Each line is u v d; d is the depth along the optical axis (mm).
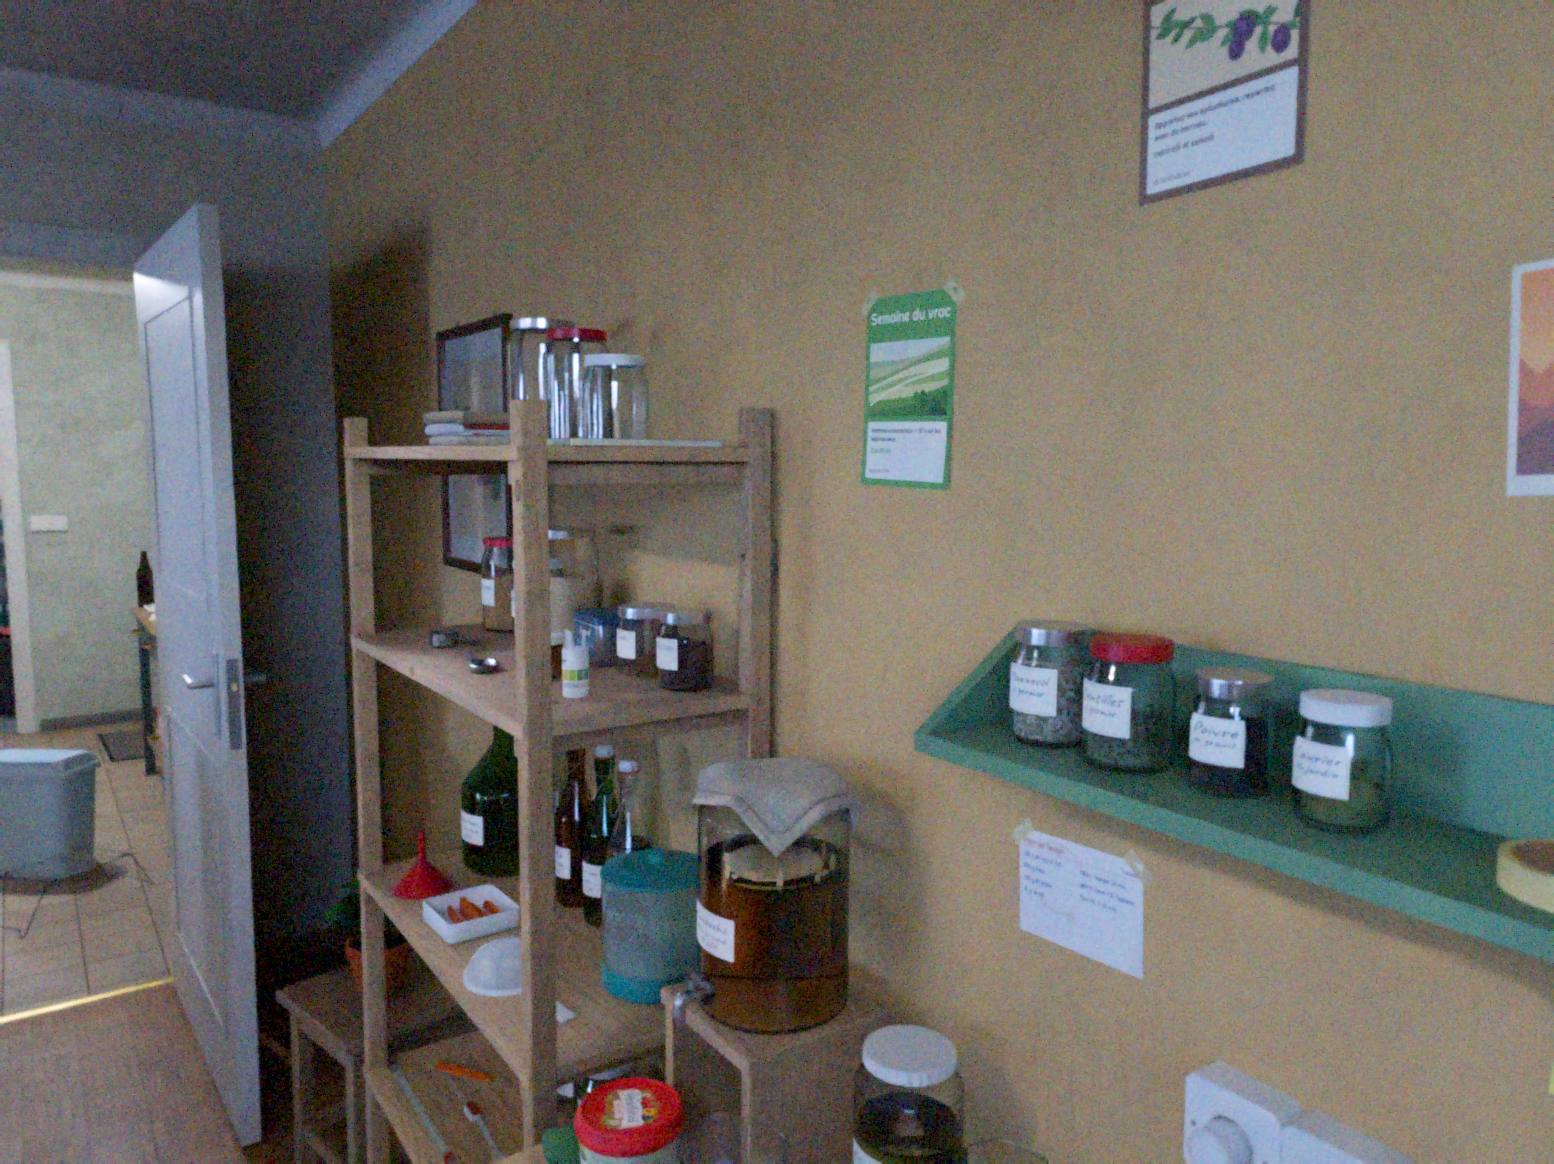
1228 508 910
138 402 6403
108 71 2852
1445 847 727
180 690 2874
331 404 3379
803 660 1421
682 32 1578
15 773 4047
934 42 1162
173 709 2990
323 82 2902
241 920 2468
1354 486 825
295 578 3367
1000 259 1101
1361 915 840
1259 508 888
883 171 1239
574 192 1903
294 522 3351
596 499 1903
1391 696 801
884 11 1223
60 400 6198
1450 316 765
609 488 1858
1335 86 822
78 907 3862
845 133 1290
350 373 3210
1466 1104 789
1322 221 834
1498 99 736
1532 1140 756
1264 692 816
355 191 3044
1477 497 758
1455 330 763
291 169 3262
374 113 2849
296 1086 2323
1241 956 925
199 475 2456
